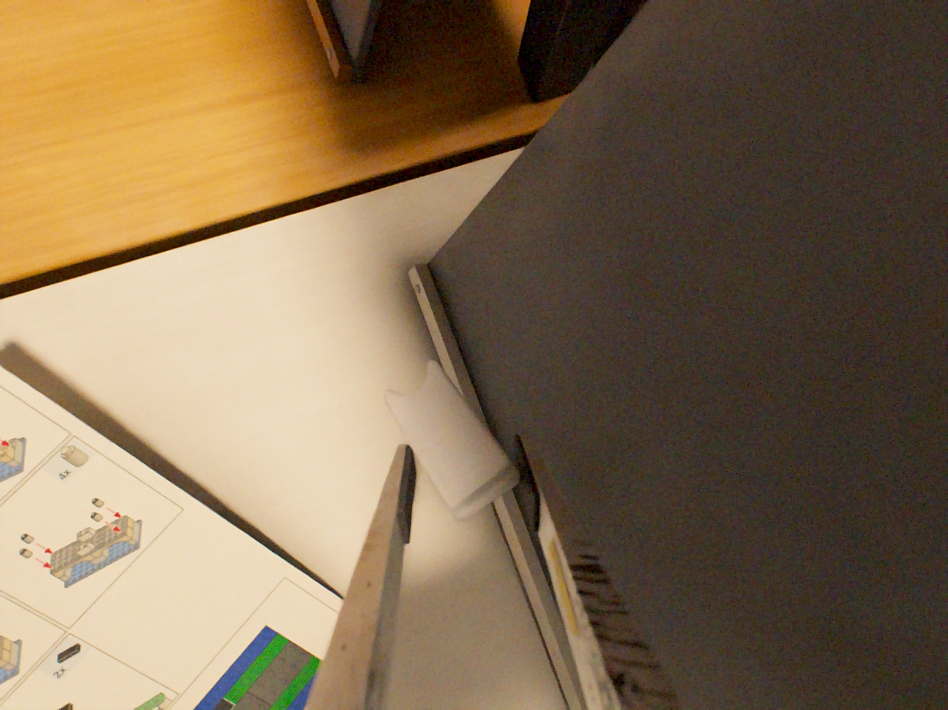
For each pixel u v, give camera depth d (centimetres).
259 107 24.2
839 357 8.6
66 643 17.4
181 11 24.5
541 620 20.7
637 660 6.3
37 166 22.4
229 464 21.4
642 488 14.1
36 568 17.0
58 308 21.6
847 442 8.9
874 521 8.9
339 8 23.1
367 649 6.7
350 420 22.4
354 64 23.5
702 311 10.8
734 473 11.2
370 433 22.4
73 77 23.3
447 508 22.3
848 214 7.9
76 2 23.9
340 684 6.2
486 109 25.8
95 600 17.6
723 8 8.7
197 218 23.0
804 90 8.0
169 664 18.4
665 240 11.1
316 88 24.8
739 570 11.8
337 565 21.3
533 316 16.4
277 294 22.9
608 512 15.8
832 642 10.3
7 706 16.8
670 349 11.8
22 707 17.0
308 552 21.2
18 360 21.0
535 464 11.5
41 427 17.0
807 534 10.1
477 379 21.4
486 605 21.8
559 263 14.5
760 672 12.2
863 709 10.1
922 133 6.9
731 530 11.7
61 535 17.2
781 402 9.8
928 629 8.6
